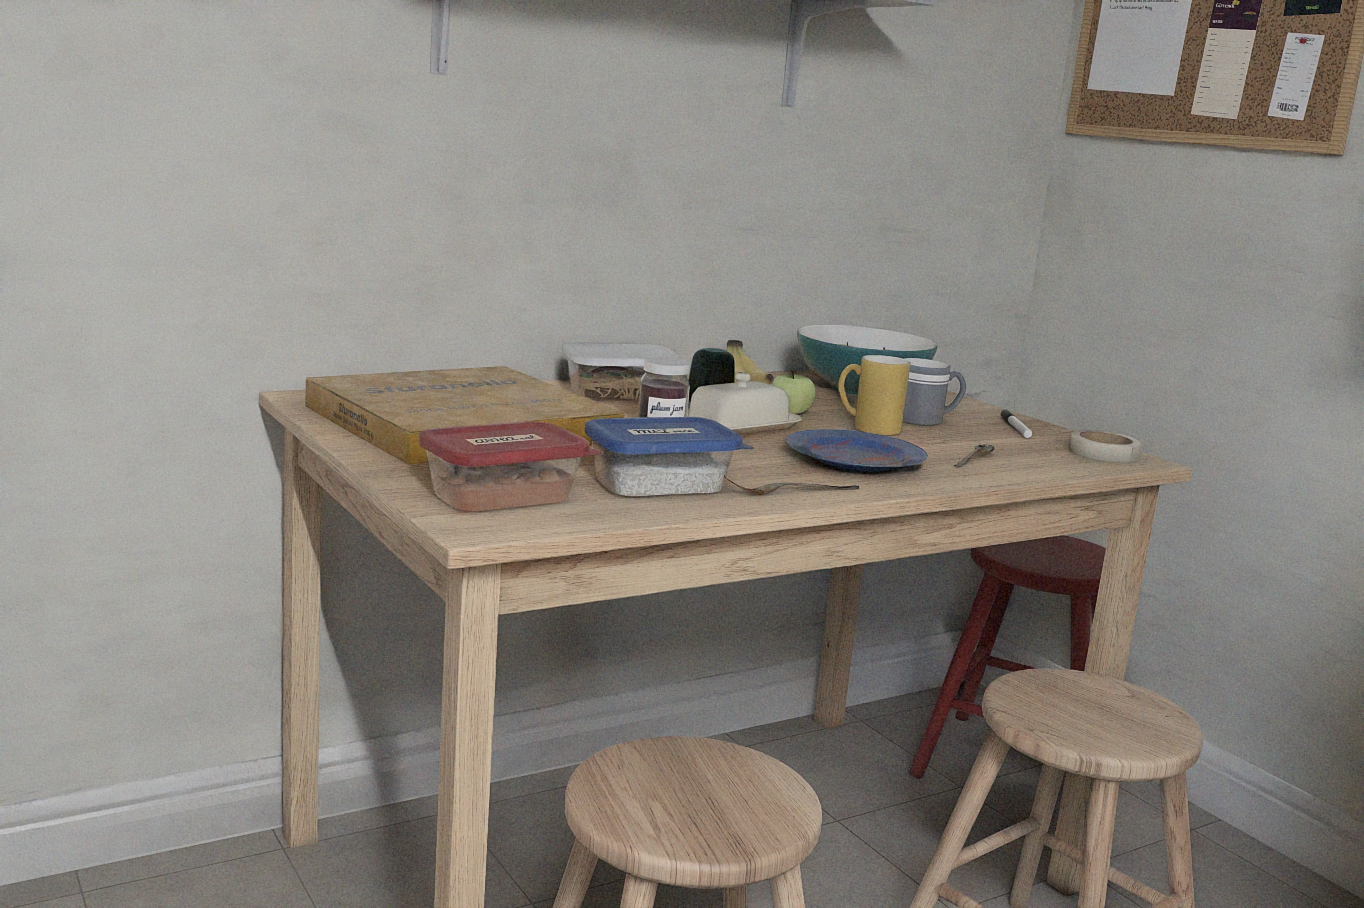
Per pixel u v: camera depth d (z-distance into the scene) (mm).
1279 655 2327
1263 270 2304
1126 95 2516
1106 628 2035
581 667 2404
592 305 2218
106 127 1753
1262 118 2275
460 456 1425
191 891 1957
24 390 1785
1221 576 2418
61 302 1781
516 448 1479
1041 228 2733
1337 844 2238
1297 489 2277
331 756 2166
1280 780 2335
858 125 2415
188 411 1909
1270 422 2313
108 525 1891
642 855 1348
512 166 2076
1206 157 2387
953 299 2655
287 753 2062
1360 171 2142
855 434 1916
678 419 1676
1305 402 2253
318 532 1975
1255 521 2351
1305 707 2290
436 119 1991
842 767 2513
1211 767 2447
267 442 1984
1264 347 2313
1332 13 2153
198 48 1788
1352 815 2227
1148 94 2473
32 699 1898
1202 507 2444
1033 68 2606
